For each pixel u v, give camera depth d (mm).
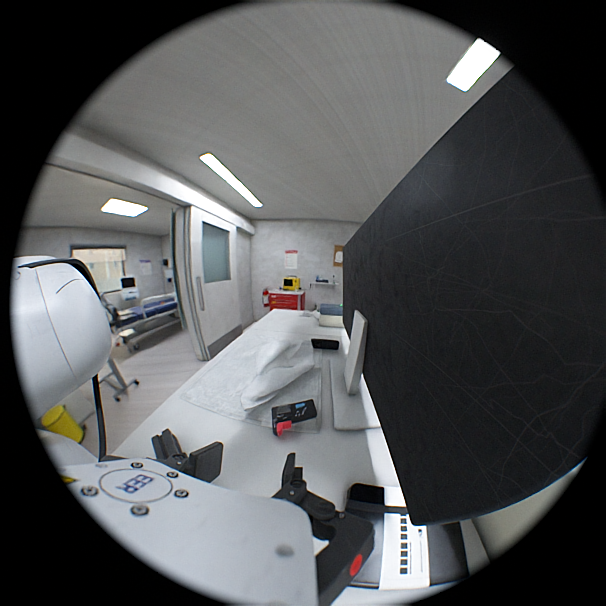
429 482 51
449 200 59
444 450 53
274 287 2977
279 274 2892
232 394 294
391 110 391
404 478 81
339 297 2981
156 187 598
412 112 357
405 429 107
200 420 203
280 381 342
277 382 336
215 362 399
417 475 67
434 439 66
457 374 62
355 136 665
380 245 181
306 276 2882
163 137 357
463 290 62
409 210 104
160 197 732
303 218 2548
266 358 414
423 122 395
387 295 171
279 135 676
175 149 518
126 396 643
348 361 355
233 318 2181
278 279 2923
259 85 266
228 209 1812
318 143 771
